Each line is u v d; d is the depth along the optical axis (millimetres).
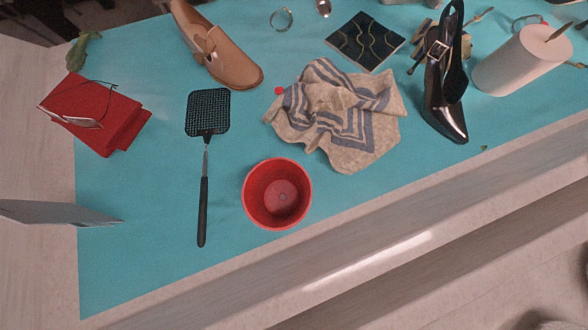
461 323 298
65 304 307
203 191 348
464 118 377
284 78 443
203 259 326
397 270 315
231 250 331
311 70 370
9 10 1632
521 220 316
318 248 303
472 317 301
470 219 270
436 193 337
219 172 374
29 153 368
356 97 386
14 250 306
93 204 355
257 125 405
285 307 239
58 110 372
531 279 317
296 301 240
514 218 330
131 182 368
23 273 304
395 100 389
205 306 266
